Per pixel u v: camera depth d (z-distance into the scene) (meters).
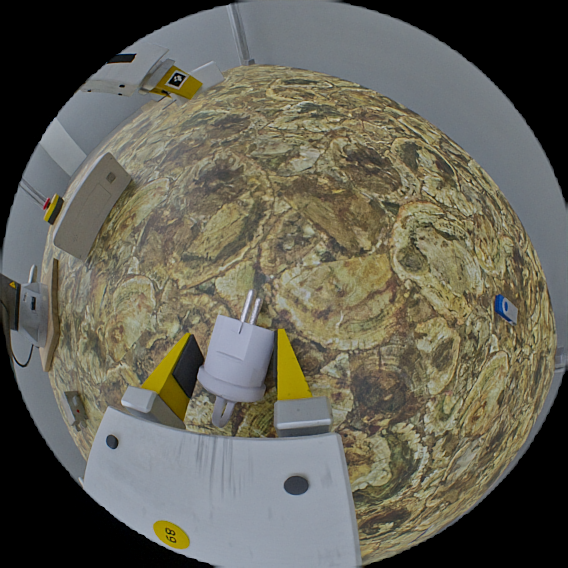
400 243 0.139
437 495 0.065
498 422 0.079
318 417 0.053
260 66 0.318
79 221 0.135
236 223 0.153
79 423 0.097
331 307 0.131
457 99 0.122
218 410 0.088
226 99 0.233
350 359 0.122
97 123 1.733
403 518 0.061
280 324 0.131
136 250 0.157
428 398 0.107
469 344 0.113
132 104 2.176
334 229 0.145
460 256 0.133
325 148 0.170
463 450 0.082
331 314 0.130
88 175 0.117
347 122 0.185
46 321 0.130
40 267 1.076
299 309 0.132
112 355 0.132
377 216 0.146
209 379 0.087
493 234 0.135
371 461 0.098
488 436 0.077
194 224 0.156
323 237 0.144
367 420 0.109
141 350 0.132
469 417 0.094
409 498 0.075
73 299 0.154
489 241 0.134
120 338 0.136
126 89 0.052
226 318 0.099
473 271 0.128
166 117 0.248
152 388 0.066
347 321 0.128
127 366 0.129
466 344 0.114
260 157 0.172
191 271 0.145
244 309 0.105
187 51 0.395
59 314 0.152
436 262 0.133
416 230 0.141
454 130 0.195
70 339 0.140
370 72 0.219
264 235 0.148
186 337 0.102
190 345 0.100
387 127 0.182
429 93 0.166
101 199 0.158
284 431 0.053
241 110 0.210
